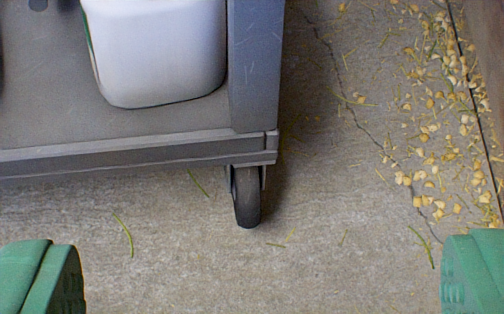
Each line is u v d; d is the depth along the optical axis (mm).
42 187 1250
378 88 1328
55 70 1106
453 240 146
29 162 1023
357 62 1347
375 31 1372
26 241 149
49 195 1245
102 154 1027
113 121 1077
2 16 1140
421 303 1186
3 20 1137
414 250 1219
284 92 1323
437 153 1283
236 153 1062
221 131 1033
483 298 130
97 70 1044
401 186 1260
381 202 1249
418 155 1281
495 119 1298
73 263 149
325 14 1384
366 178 1264
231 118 1023
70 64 1110
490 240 144
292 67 1341
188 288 1191
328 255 1214
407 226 1234
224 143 1037
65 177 1057
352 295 1190
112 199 1244
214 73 1065
